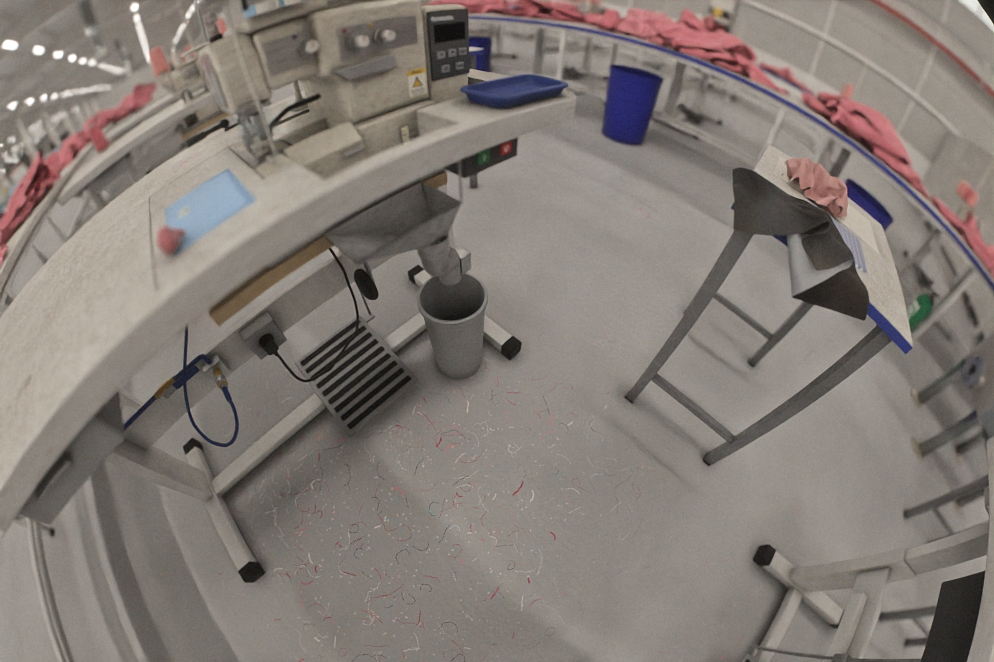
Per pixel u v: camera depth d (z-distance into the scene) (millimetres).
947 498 427
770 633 540
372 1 291
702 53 1247
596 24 1644
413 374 1003
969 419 470
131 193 393
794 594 581
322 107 433
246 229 272
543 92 437
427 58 413
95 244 308
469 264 773
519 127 433
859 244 391
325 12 264
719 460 823
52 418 158
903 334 279
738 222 418
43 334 212
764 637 548
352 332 1037
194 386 635
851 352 399
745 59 1226
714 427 781
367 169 319
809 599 557
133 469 511
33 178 561
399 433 950
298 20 261
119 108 1806
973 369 488
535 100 449
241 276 281
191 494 698
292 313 764
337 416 918
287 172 332
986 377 411
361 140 412
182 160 432
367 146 435
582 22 1785
